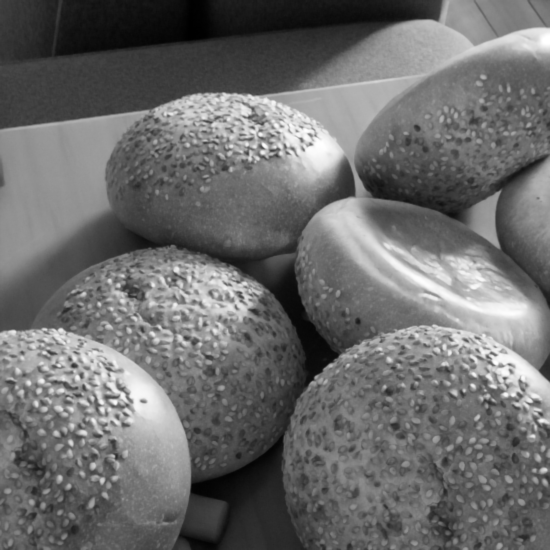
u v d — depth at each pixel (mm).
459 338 270
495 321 298
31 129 390
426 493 255
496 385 260
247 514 303
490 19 1729
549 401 264
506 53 327
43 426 254
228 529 300
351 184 343
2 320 338
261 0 674
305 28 694
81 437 253
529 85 329
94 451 252
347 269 292
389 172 343
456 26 1711
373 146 342
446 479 255
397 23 690
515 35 336
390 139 336
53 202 369
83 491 250
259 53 654
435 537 256
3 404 257
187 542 287
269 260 361
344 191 337
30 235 360
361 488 260
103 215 367
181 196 321
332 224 304
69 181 376
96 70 634
